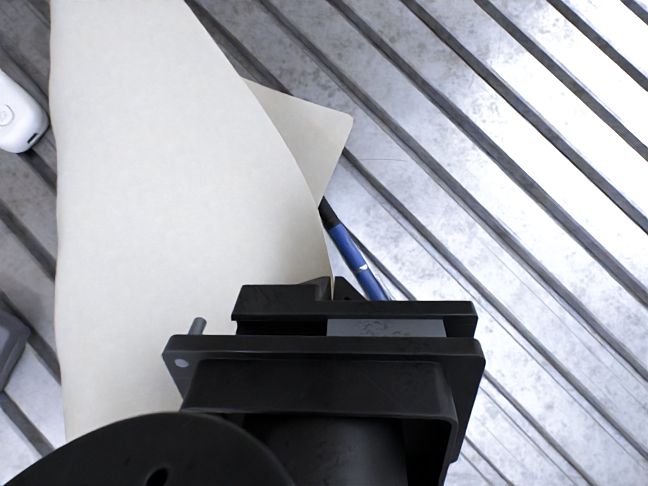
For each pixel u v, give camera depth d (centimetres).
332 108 25.6
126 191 20.5
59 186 20.6
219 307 21.9
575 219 24.9
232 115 20.8
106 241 20.3
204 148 21.0
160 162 20.8
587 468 23.2
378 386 11.4
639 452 24.5
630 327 24.2
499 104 25.7
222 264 21.9
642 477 23.2
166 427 5.4
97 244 20.2
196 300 21.6
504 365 23.9
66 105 21.0
